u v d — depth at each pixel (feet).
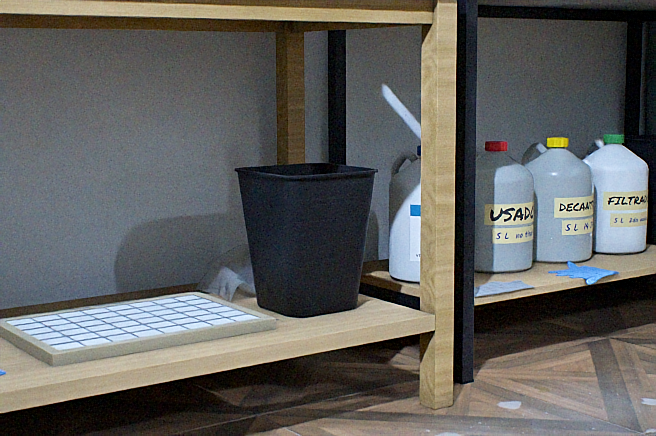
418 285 7.510
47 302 7.027
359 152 8.370
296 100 7.625
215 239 7.707
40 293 6.993
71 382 5.166
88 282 7.178
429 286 6.505
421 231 6.522
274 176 6.232
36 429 6.258
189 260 7.603
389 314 6.489
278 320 6.352
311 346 5.970
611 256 8.607
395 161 7.878
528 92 9.363
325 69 8.101
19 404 5.027
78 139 7.031
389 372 7.384
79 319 6.149
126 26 6.866
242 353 5.712
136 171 7.294
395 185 7.571
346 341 6.108
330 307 6.487
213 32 7.520
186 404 6.706
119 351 5.587
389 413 6.509
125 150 7.231
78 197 7.074
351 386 7.066
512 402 6.708
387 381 7.173
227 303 6.513
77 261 7.117
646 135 9.655
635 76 9.887
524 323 8.769
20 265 6.896
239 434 6.153
